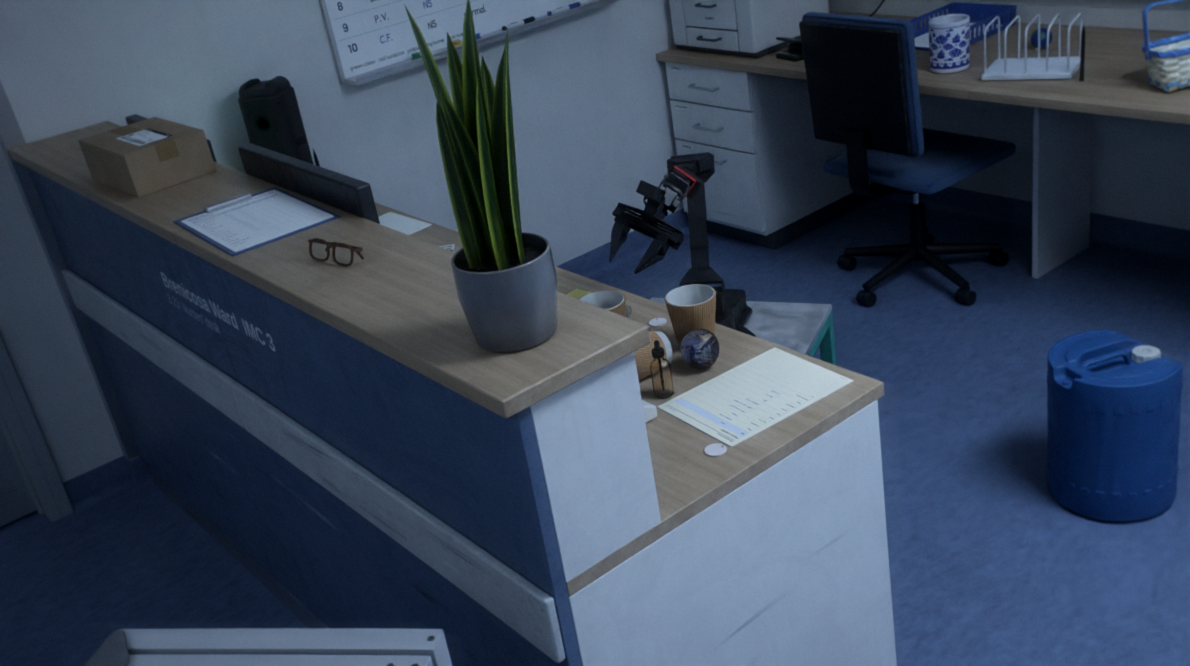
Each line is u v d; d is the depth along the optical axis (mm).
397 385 1993
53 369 3643
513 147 1702
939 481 3202
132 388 3519
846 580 2307
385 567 2401
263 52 3737
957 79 3773
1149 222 4162
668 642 2027
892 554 2966
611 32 4542
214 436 3029
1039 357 3686
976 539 2970
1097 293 3990
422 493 2094
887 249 4312
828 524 2227
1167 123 3919
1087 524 2961
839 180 4835
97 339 3616
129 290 3103
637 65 4659
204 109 3670
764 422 2157
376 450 2188
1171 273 4033
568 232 4654
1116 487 2897
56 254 3516
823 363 2319
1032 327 3856
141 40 3514
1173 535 2883
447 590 2181
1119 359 2943
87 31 3422
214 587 3301
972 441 3343
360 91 3966
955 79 3776
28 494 3781
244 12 3673
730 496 2033
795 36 4475
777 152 4571
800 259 4600
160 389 3267
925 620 2746
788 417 2164
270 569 3110
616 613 1929
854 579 2323
